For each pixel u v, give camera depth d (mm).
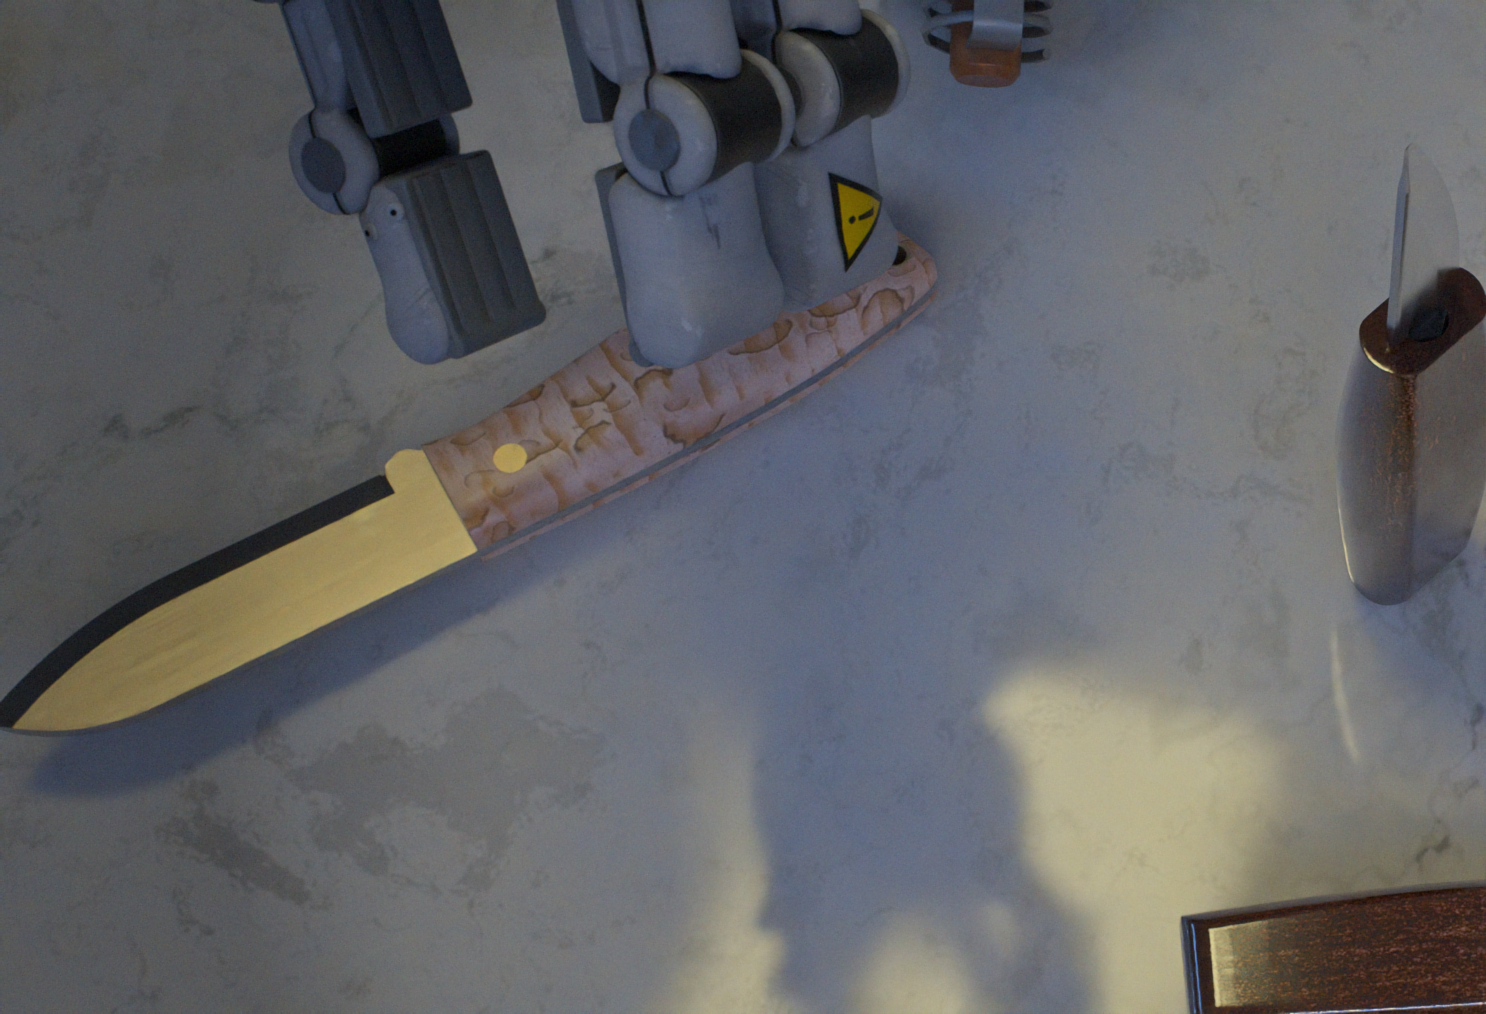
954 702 652
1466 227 691
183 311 687
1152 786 645
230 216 696
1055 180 697
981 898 637
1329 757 647
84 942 636
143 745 651
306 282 690
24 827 645
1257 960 607
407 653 658
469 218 462
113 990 632
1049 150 700
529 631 659
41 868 642
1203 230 692
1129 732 650
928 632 658
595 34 409
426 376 681
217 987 632
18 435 677
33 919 638
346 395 680
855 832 642
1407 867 638
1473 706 651
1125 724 650
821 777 647
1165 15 712
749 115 414
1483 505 667
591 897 638
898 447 674
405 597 662
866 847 641
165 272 691
